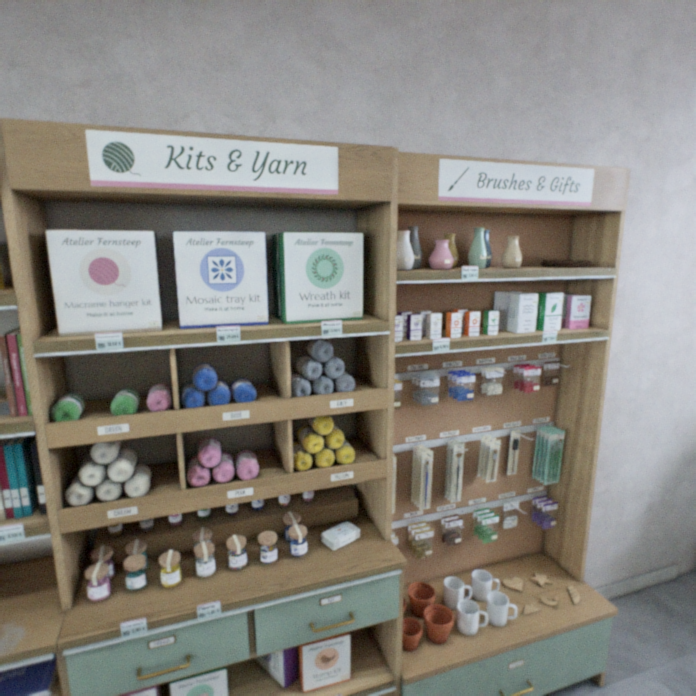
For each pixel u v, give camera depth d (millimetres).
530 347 2049
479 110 1765
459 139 1762
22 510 1289
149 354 1541
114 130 1130
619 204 1751
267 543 1489
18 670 1334
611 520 2451
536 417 2137
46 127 1085
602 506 2407
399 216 1734
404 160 1445
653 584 2653
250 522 1636
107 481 1354
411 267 1623
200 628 1341
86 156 1122
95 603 1349
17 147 1075
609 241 1835
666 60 2002
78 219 1403
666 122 2066
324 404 1462
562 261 1811
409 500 1995
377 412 1626
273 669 1645
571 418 2083
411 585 1945
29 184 1096
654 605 2506
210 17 1421
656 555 2631
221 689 1482
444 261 1641
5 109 1302
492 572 2167
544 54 1809
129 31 1361
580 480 2059
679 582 2679
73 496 1319
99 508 1300
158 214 1471
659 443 2458
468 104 1746
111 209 1426
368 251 1599
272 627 1419
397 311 1806
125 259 1258
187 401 1372
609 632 1957
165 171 1183
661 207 2151
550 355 2093
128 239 1251
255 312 1408
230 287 1371
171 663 1333
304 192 1305
